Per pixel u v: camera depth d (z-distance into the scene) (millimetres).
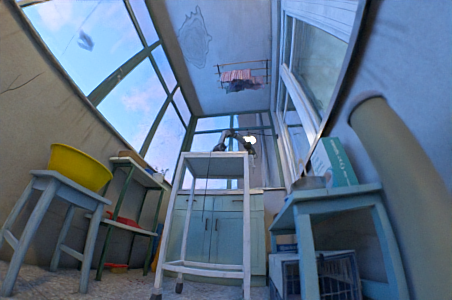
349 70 456
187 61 2054
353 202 348
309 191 368
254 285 904
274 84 2046
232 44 1840
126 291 516
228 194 1325
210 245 1087
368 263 353
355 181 426
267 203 1694
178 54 1958
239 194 1315
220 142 1117
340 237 561
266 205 1682
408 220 125
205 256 1037
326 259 390
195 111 2877
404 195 138
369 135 211
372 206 337
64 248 454
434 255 79
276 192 1756
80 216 678
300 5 789
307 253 301
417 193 122
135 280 719
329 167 496
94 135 845
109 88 1001
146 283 716
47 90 510
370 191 342
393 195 157
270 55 1933
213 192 1351
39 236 418
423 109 201
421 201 114
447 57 122
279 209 1626
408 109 242
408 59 211
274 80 2008
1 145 307
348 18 414
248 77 1632
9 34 260
